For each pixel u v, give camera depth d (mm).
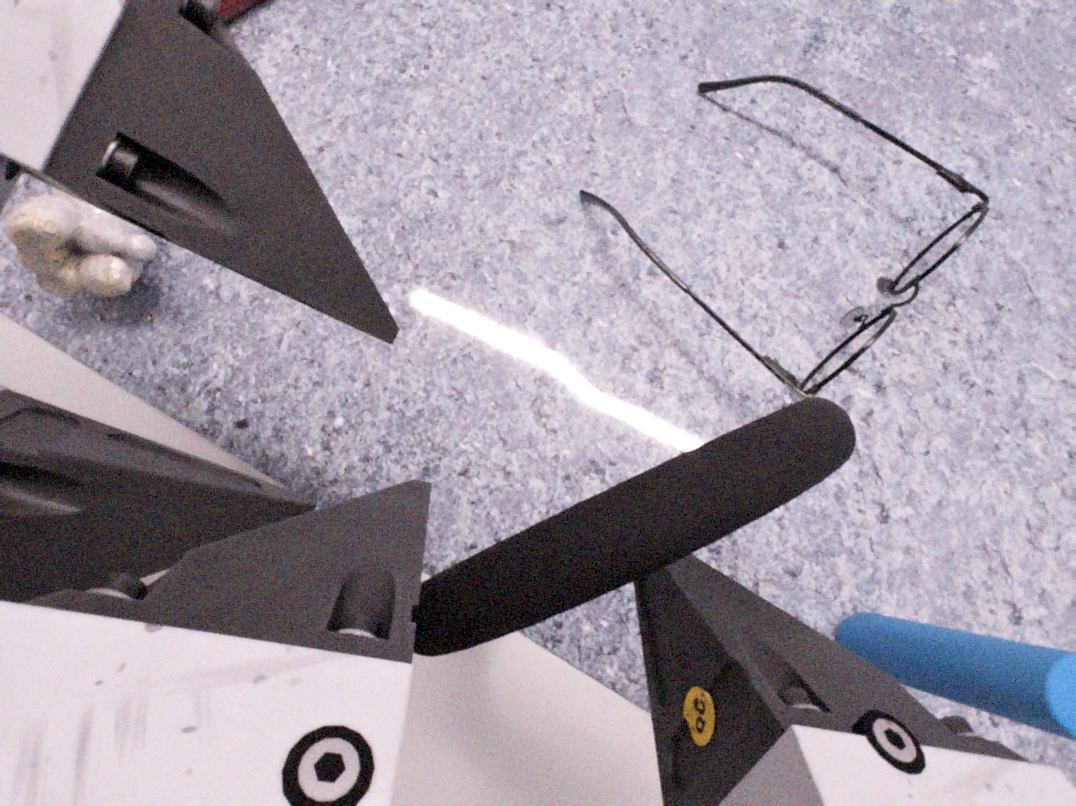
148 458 113
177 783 51
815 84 314
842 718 83
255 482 130
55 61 83
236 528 121
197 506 114
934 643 191
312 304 118
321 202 114
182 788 51
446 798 229
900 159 304
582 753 234
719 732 91
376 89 307
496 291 280
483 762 232
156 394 264
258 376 267
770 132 306
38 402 117
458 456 260
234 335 272
